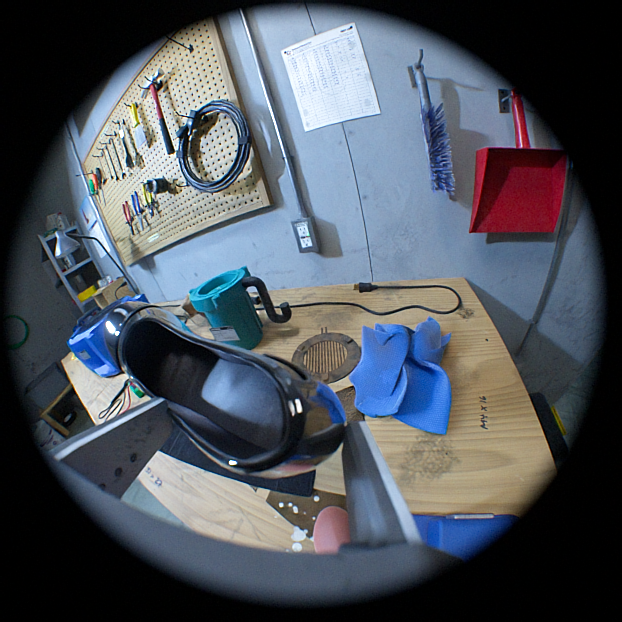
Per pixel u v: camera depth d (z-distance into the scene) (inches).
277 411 4.17
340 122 16.82
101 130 21.56
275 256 29.29
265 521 7.63
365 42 10.67
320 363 17.41
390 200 20.35
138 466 2.18
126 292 47.72
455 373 12.36
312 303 25.54
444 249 21.17
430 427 9.65
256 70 14.67
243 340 20.33
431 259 22.46
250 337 20.72
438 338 13.41
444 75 10.49
